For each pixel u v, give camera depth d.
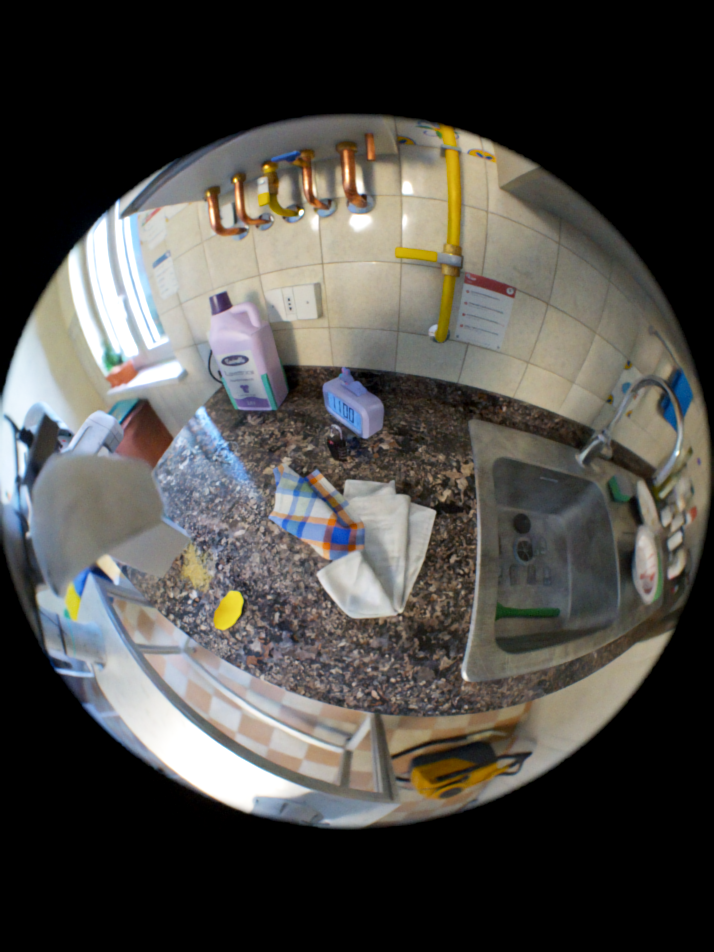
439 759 0.316
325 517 0.308
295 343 0.470
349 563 0.261
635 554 0.166
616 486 0.291
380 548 0.289
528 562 0.405
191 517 0.333
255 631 0.231
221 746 0.113
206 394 0.679
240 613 0.240
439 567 0.278
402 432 0.429
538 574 0.383
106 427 0.154
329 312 0.391
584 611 0.247
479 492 0.339
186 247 0.230
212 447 0.433
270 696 0.675
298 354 0.495
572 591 0.322
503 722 0.425
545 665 0.150
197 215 0.155
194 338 0.480
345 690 0.185
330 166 0.101
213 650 0.205
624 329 0.130
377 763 0.195
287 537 0.314
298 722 0.584
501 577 0.395
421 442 0.412
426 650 0.212
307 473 0.381
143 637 0.729
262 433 0.446
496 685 0.158
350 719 0.609
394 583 0.260
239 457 0.410
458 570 0.272
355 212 0.196
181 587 0.257
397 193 0.150
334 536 0.296
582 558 0.331
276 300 0.355
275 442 0.428
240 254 0.278
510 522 0.474
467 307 0.309
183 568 0.277
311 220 0.218
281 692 0.698
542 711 0.303
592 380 0.283
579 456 0.355
